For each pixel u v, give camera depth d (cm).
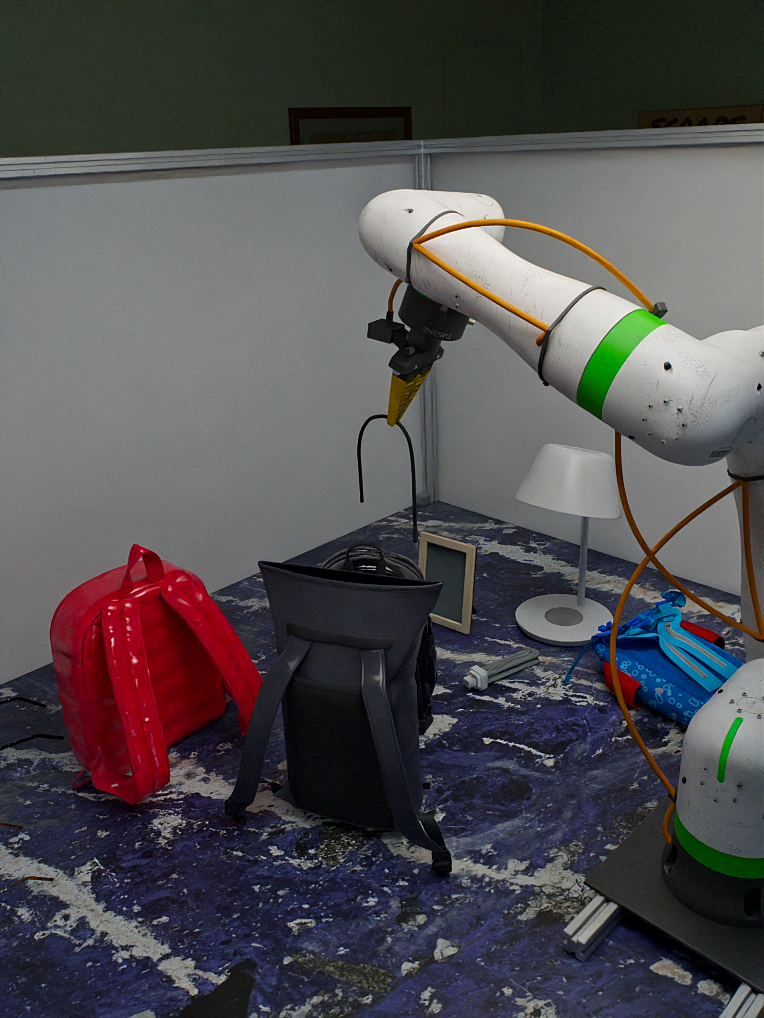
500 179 190.1
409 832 111.0
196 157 160.3
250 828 124.2
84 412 159.5
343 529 215.5
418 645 116.1
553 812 124.6
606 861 111.0
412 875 115.0
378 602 112.6
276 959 103.9
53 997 100.5
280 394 190.9
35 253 146.3
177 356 170.4
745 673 105.8
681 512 183.4
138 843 122.4
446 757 136.7
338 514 213.0
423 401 223.2
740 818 96.5
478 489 222.8
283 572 117.3
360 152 186.4
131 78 227.8
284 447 195.5
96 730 129.7
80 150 223.3
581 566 172.5
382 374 211.9
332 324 196.6
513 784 130.3
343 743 115.7
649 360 88.8
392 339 130.2
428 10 291.3
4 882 116.8
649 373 88.5
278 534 200.6
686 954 102.2
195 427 177.4
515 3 318.8
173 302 166.9
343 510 213.9
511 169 187.4
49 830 125.5
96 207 151.7
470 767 134.3
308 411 197.9
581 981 99.5
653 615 155.3
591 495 153.4
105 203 152.7
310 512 206.1
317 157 178.7
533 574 192.6
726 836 98.1
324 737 116.3
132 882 115.9
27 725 149.1
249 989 100.4
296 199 181.3
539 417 202.2
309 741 117.7
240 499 190.2
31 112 212.8
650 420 89.1
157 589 131.3
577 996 97.8
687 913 103.1
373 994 99.1
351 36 272.4
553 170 180.4
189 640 138.3
